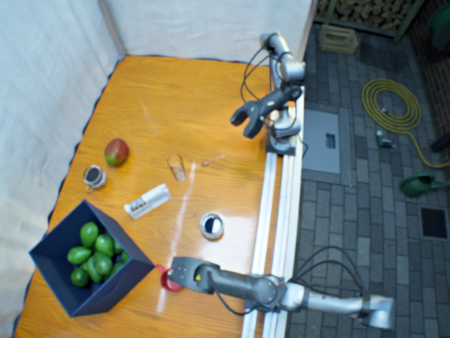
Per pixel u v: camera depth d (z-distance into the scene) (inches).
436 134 87.30
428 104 93.53
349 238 73.39
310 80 97.51
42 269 29.84
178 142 48.55
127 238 38.16
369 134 87.46
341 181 80.65
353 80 97.71
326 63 101.38
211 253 40.51
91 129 50.39
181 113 51.18
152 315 36.77
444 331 61.31
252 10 44.36
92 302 29.20
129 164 46.99
